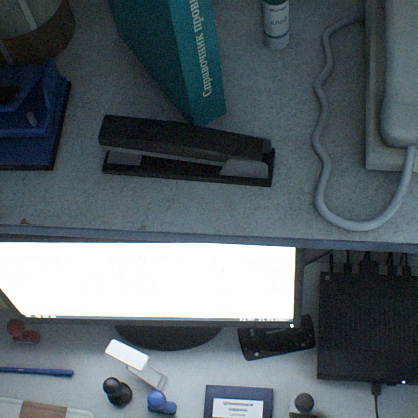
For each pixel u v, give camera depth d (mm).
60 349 1130
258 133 583
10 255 858
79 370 1109
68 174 581
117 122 542
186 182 566
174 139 532
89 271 886
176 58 513
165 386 1083
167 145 531
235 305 957
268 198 551
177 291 926
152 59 585
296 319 987
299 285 887
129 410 1069
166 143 531
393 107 519
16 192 577
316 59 619
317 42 629
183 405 1065
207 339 1107
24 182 581
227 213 547
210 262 846
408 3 552
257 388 1054
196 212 550
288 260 831
